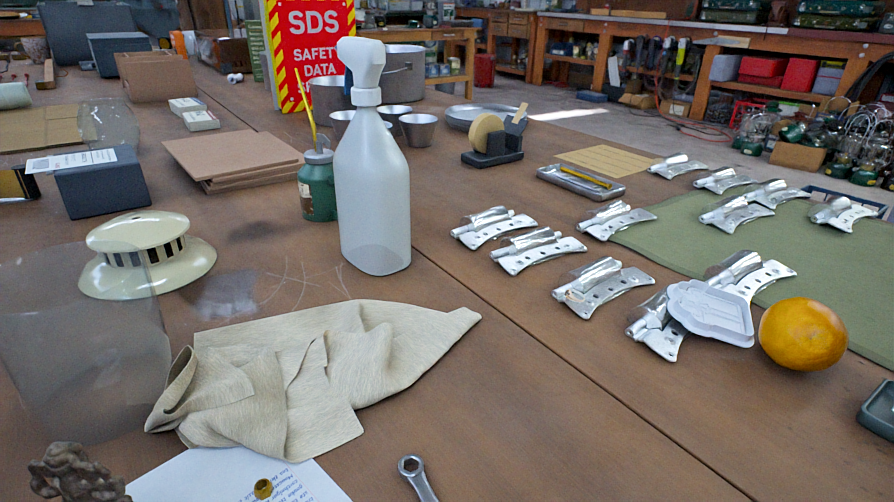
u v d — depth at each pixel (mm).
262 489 343
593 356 489
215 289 582
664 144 4291
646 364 480
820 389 455
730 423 416
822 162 3839
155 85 1467
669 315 529
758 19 4510
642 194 883
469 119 1266
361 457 379
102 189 744
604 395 442
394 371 461
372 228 580
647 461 381
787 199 859
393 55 1452
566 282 592
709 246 704
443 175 951
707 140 4430
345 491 353
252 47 1759
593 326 533
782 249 701
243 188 869
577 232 739
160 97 1486
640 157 1078
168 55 1565
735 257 625
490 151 985
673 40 5041
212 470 365
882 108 3639
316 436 392
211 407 388
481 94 6143
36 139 1084
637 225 761
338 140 1136
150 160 996
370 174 550
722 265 602
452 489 357
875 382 464
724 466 378
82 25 2028
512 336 515
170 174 926
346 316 527
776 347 456
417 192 870
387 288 592
